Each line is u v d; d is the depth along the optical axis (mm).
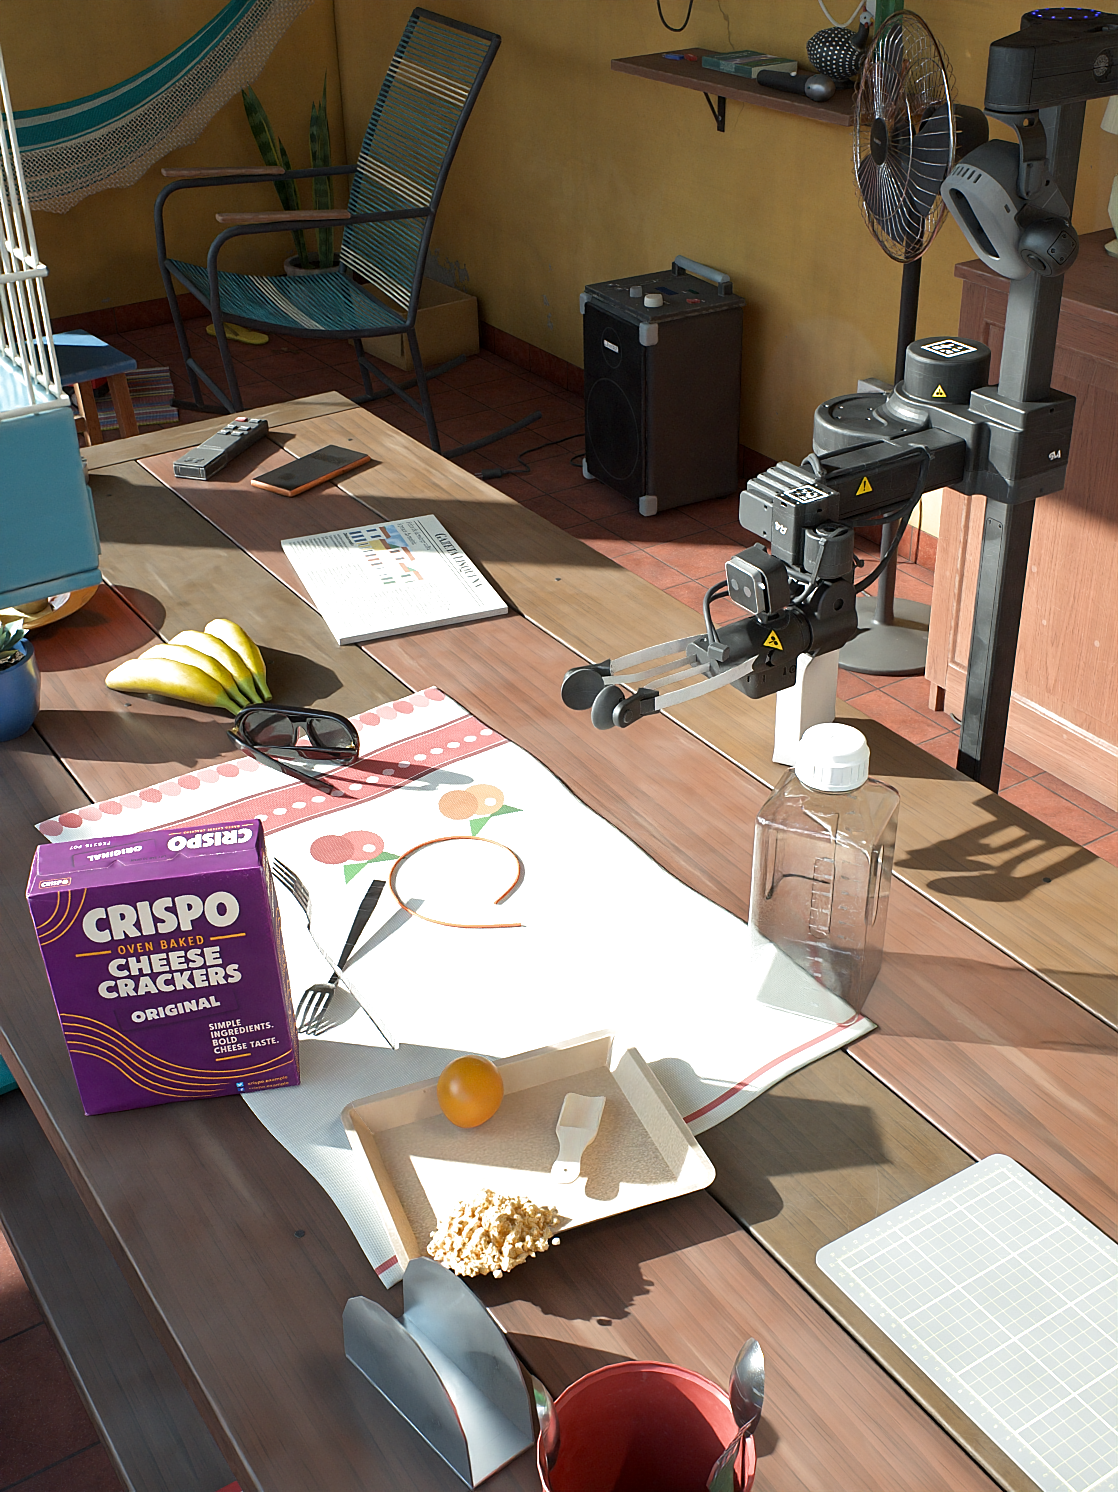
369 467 2383
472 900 1507
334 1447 1036
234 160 5406
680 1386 925
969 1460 1017
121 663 1908
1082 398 2714
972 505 3005
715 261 4122
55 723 1797
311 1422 1052
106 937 1198
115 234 5301
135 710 1816
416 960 1437
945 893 1499
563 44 4386
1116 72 1443
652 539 3986
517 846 1577
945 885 1509
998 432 1675
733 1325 1107
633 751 1718
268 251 5594
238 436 2438
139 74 4748
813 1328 1103
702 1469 948
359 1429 1046
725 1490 849
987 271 2799
